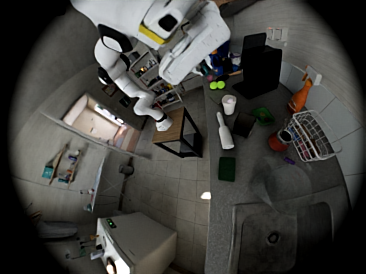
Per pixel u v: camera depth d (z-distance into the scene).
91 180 1.078
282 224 0.171
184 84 2.234
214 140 0.384
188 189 1.125
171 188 1.245
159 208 1.137
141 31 0.066
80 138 1.017
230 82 0.543
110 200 1.309
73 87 0.799
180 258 0.578
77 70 0.740
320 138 0.121
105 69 0.243
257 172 0.239
